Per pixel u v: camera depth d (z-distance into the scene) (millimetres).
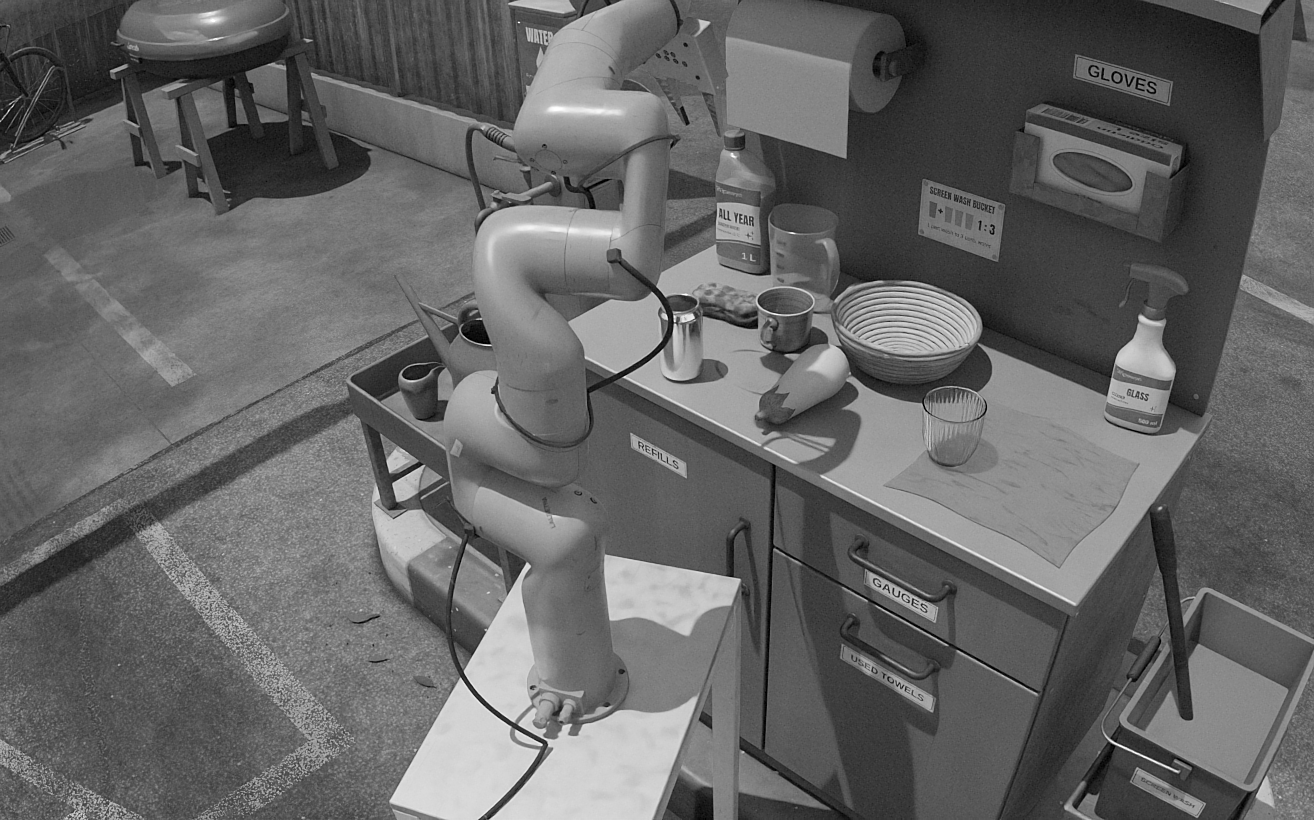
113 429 3151
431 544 2458
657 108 941
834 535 1439
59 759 2058
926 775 1540
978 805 1483
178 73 4320
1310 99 5758
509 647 1321
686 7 1068
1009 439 1432
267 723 2189
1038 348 1623
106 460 3013
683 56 1246
